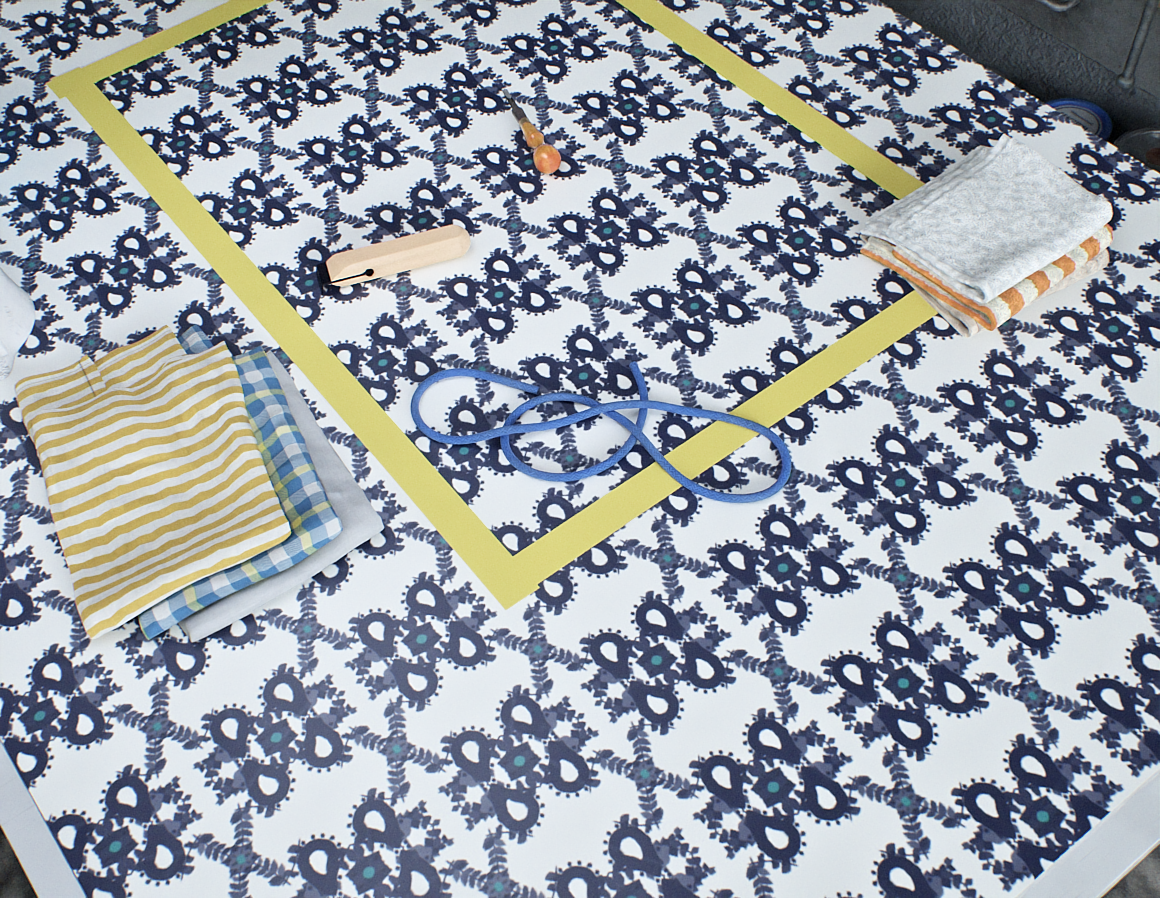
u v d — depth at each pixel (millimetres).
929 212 1447
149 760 1166
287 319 1466
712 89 1661
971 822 1099
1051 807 1104
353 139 1638
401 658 1212
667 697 1177
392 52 1735
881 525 1272
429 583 1258
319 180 1597
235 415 1334
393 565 1272
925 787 1118
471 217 1548
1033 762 1127
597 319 1445
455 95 1678
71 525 1289
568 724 1166
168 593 1224
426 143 1628
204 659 1222
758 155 1586
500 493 1315
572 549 1272
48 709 1200
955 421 1340
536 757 1149
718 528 1279
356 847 1111
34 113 1693
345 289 1490
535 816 1119
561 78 1688
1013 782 1117
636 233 1519
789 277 1468
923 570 1241
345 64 1725
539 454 1341
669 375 1394
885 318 1425
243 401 1353
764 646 1202
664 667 1194
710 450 1333
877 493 1294
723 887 1077
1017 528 1263
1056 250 1405
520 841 1107
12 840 1133
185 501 1295
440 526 1295
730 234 1511
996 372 1375
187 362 1389
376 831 1118
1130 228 1484
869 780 1124
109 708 1197
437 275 1496
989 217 1438
